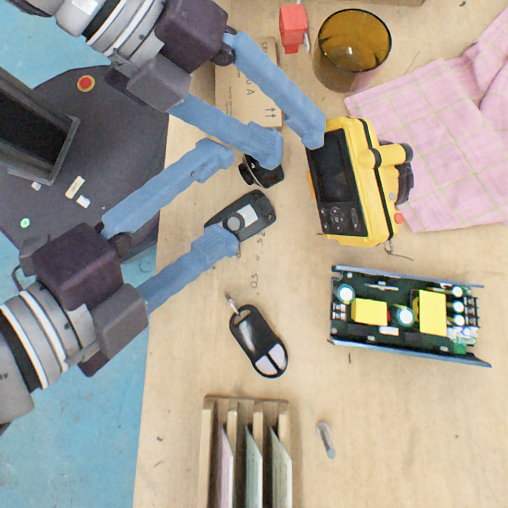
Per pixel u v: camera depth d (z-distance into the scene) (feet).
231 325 1.396
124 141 3.707
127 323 1.007
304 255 1.513
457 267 1.464
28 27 5.243
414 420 1.312
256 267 1.509
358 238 1.316
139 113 3.797
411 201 1.547
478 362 1.264
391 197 1.290
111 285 1.034
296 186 1.607
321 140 1.219
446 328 1.374
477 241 1.491
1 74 2.728
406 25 1.832
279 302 1.462
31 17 5.296
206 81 1.799
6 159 2.972
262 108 1.596
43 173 3.474
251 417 1.312
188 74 1.069
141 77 1.009
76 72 4.000
